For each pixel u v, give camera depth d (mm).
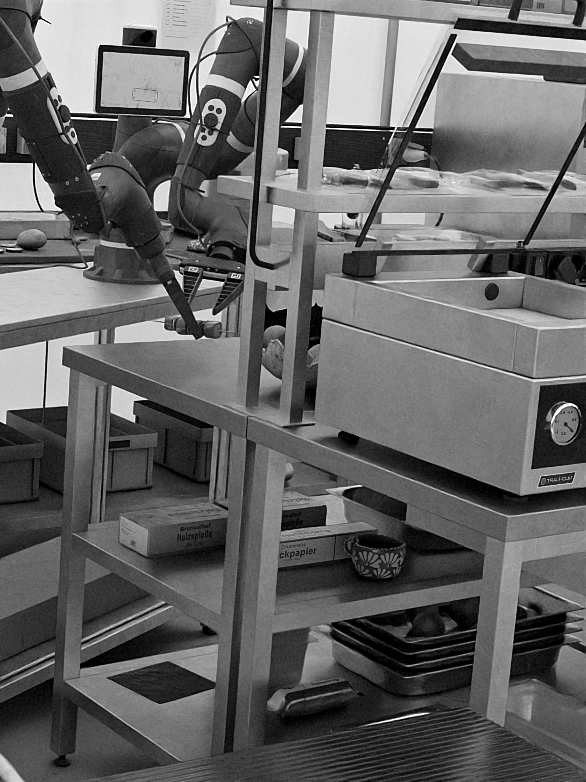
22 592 3919
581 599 4364
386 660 3616
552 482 2512
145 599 4244
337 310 2795
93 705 3470
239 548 3019
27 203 5374
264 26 2892
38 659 3794
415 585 3333
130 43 4049
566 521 2522
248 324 2982
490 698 2522
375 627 3637
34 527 4707
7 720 3827
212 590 3208
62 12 5309
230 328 4294
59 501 4875
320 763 2196
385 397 2711
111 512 4850
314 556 3396
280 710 3414
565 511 2516
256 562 2975
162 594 3233
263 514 2950
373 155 6079
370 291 2725
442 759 2238
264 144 2914
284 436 2866
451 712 2399
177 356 3439
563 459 2515
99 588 4074
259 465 2950
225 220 3708
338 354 2800
